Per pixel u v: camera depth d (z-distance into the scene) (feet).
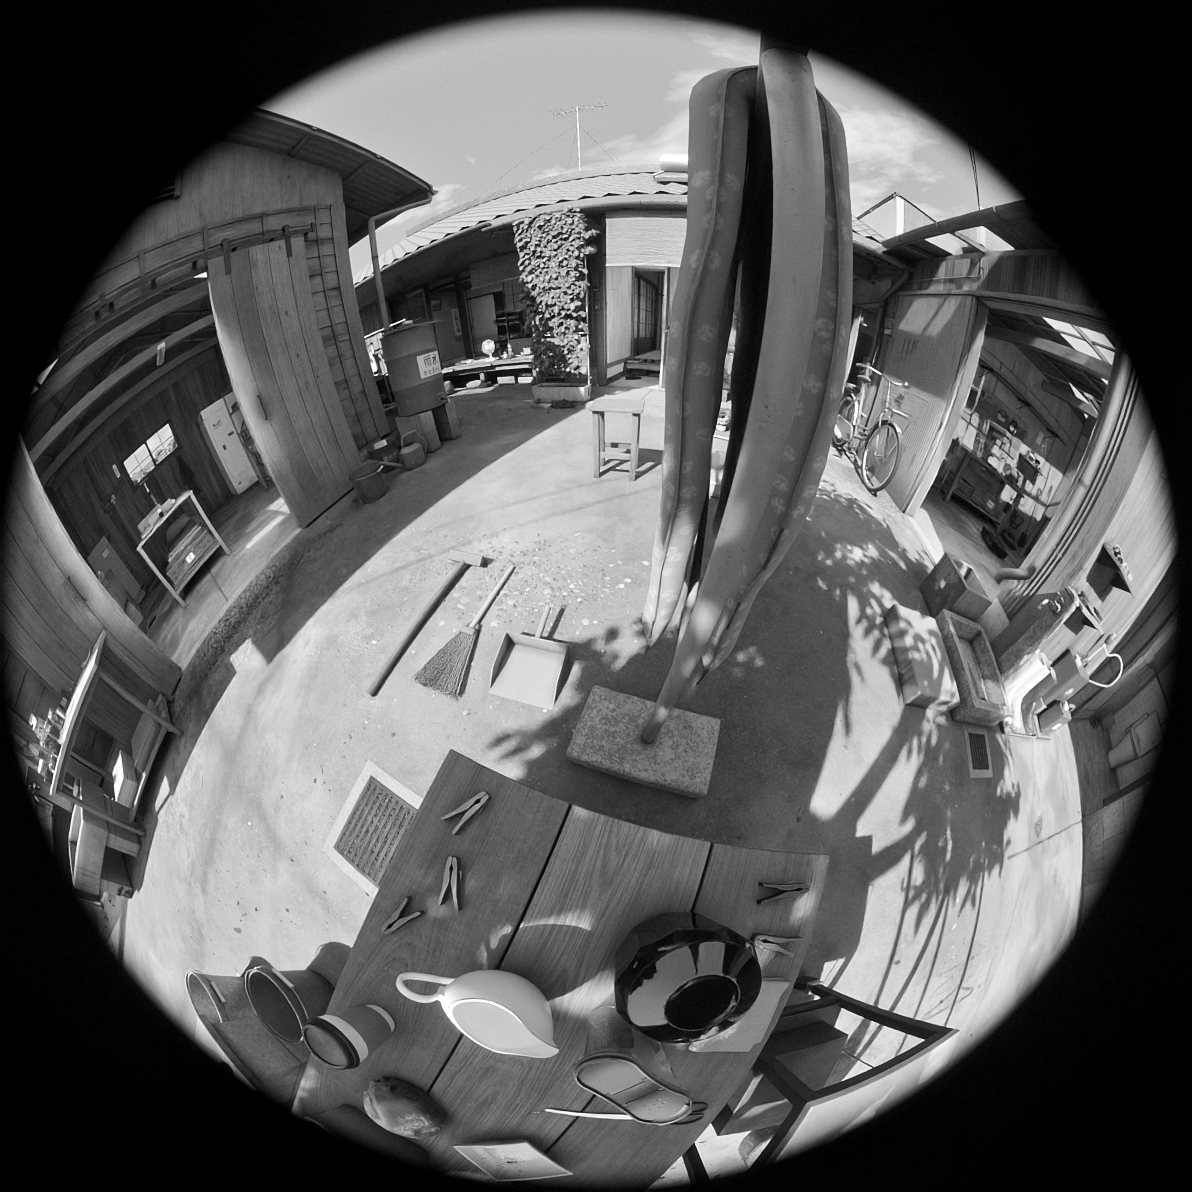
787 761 2.468
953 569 2.955
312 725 2.710
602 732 2.524
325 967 0.830
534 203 5.533
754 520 0.773
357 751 2.586
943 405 3.387
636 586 4.082
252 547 5.621
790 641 3.403
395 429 8.289
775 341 0.437
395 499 6.116
